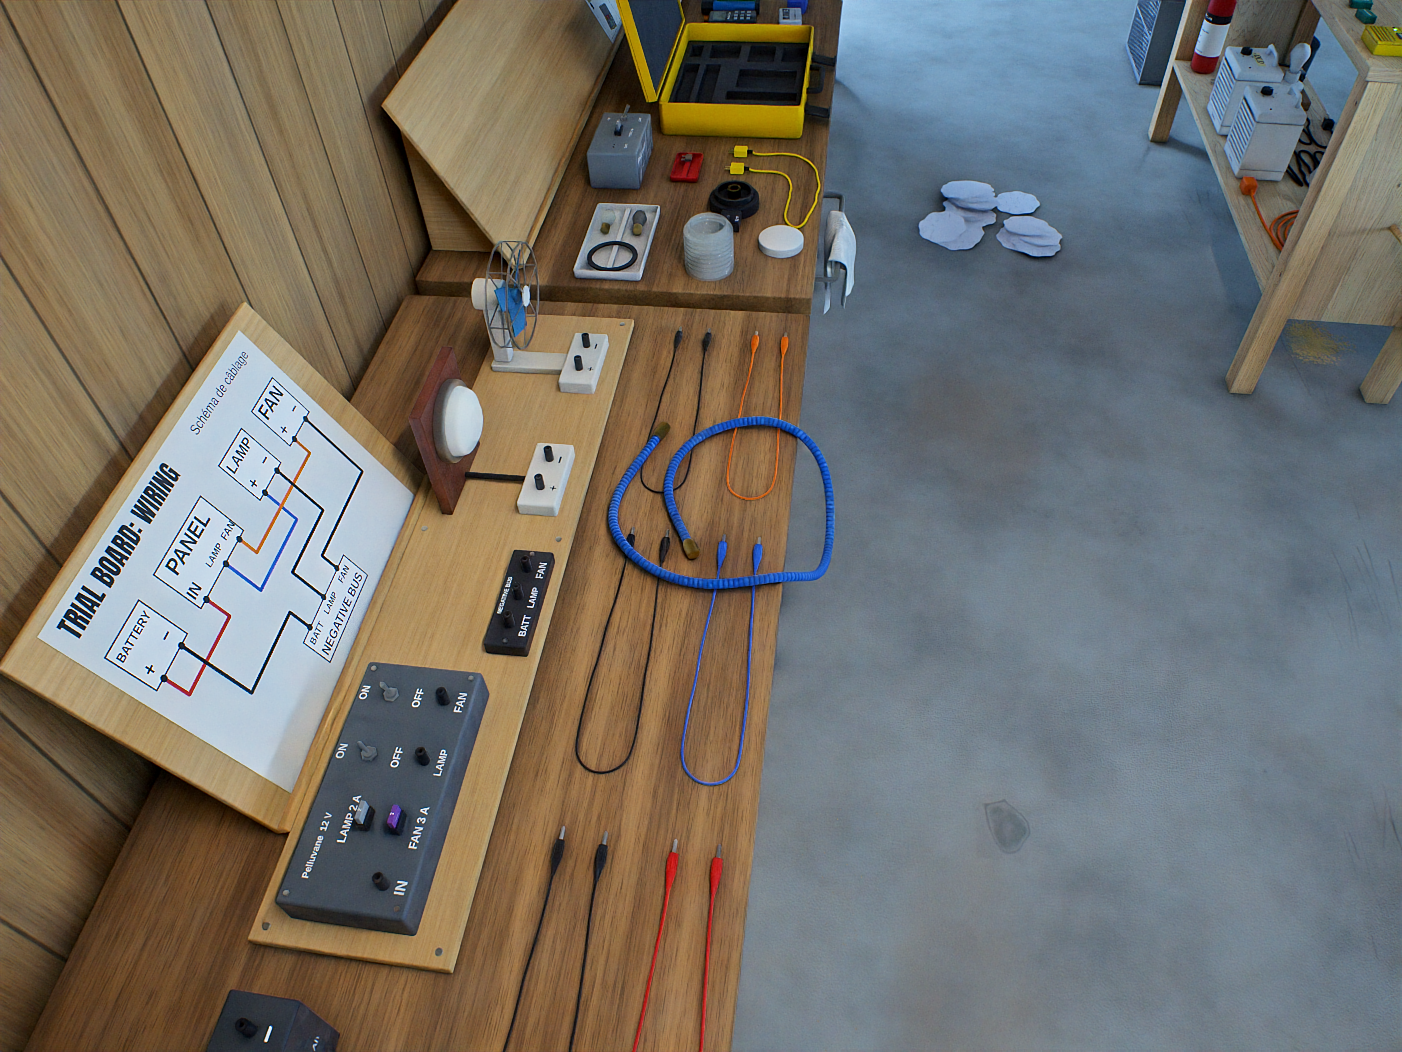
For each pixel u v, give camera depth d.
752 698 1.109
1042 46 4.030
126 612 0.929
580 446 1.356
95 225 0.936
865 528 2.406
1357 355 2.746
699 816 1.021
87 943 0.954
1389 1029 1.639
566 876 0.986
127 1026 0.903
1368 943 1.733
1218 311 2.889
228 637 1.018
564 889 0.977
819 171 1.808
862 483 2.501
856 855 1.887
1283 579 2.260
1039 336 2.841
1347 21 2.121
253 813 0.995
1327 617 2.187
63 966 0.961
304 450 1.163
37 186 0.860
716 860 0.981
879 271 3.066
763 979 1.748
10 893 0.888
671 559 1.240
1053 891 1.826
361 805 0.953
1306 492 2.426
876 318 2.919
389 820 0.942
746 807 1.026
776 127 1.868
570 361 1.438
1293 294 2.408
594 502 1.306
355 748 1.022
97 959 0.944
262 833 1.025
